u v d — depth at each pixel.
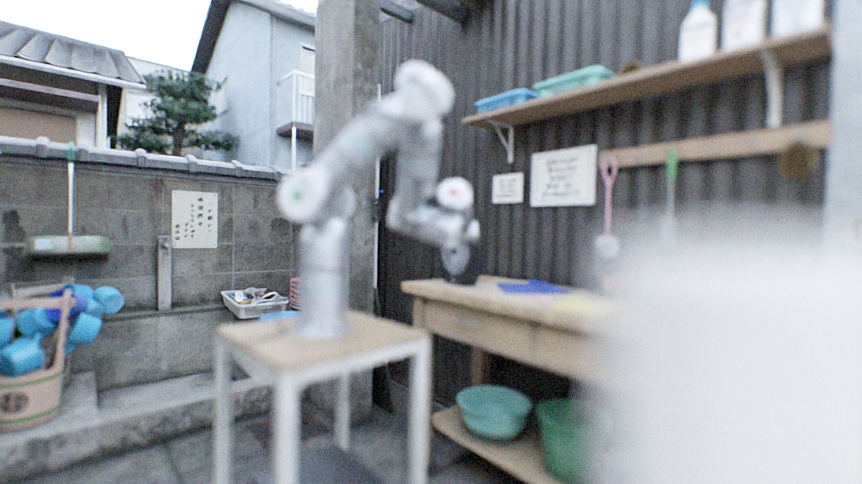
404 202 1.154
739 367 0.142
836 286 0.143
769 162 1.152
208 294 2.654
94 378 2.086
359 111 1.893
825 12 1.059
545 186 1.685
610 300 0.187
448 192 1.180
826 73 1.058
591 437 1.229
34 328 1.713
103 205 2.283
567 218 1.632
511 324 1.259
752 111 1.175
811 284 0.142
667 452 0.151
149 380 2.354
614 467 0.179
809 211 1.083
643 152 1.378
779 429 0.137
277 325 1.168
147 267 2.429
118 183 2.323
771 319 0.142
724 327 0.145
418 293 1.540
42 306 1.636
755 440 0.138
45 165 2.108
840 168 1.033
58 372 1.651
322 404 2.096
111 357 2.242
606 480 1.110
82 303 1.793
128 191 2.355
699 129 1.284
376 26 1.937
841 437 0.135
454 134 2.129
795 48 1.004
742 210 1.191
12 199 2.046
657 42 1.380
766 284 0.140
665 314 0.156
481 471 1.611
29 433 1.531
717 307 0.145
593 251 1.535
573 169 1.590
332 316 1.074
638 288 0.170
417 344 1.098
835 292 0.143
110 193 2.301
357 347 0.973
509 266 1.847
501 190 1.862
